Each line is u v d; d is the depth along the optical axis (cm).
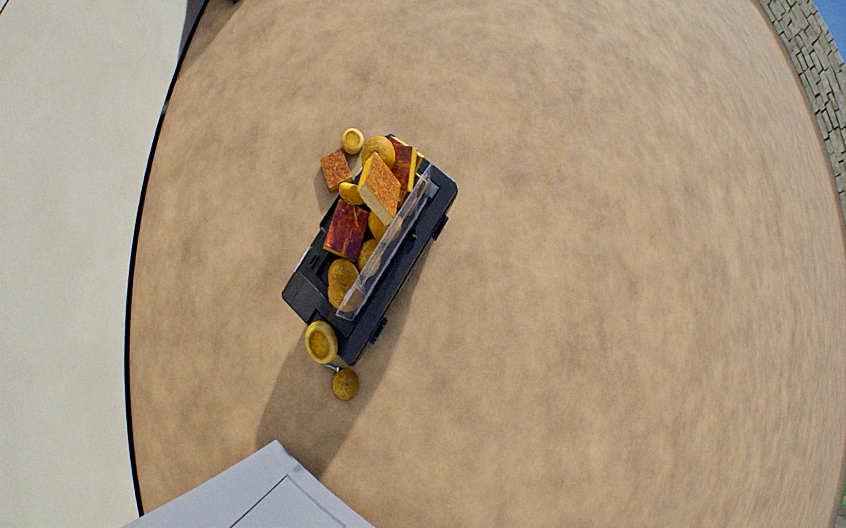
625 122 95.3
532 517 71.4
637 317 81.4
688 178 91.1
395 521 72.5
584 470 73.4
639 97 98.2
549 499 72.3
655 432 73.8
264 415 78.3
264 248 87.4
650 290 82.9
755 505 57.8
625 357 79.3
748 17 146.2
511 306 83.2
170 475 73.3
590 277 84.2
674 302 81.8
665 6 116.8
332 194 90.1
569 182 90.1
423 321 82.9
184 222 90.0
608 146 92.9
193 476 73.7
